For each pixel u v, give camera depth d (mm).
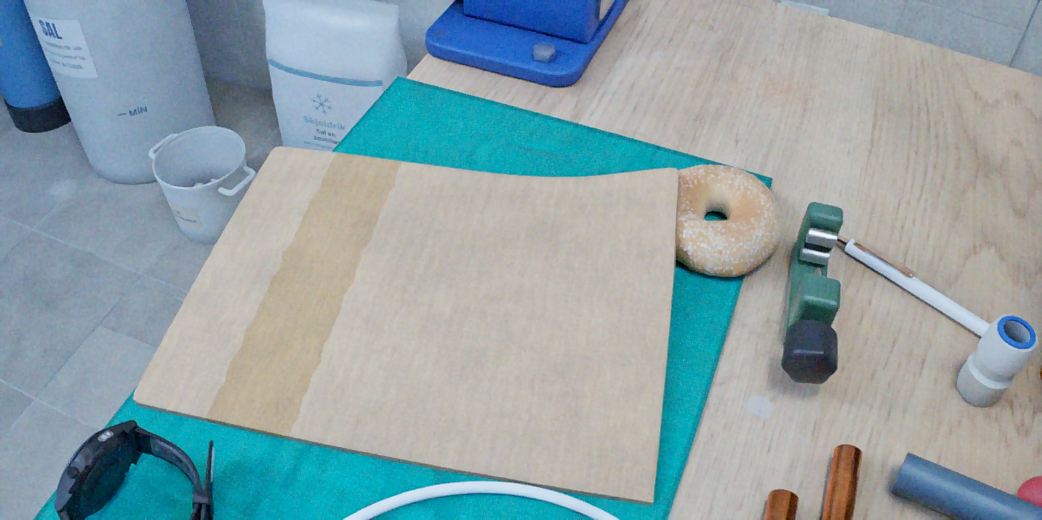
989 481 423
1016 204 573
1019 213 567
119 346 1538
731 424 446
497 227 532
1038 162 607
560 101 632
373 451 423
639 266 500
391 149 587
